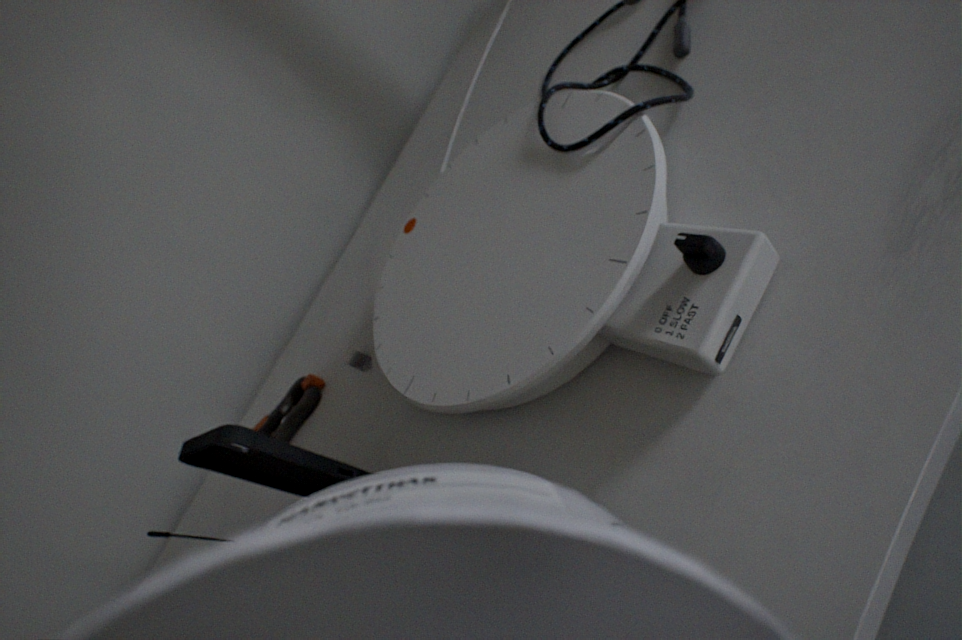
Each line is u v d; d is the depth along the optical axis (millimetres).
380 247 723
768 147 402
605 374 406
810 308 333
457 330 452
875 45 385
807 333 328
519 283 427
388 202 766
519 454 425
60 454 743
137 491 806
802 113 397
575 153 453
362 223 790
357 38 849
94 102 687
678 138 463
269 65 787
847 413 297
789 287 347
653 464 353
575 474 385
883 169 343
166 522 838
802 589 277
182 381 808
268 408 725
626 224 382
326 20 818
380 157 909
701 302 338
